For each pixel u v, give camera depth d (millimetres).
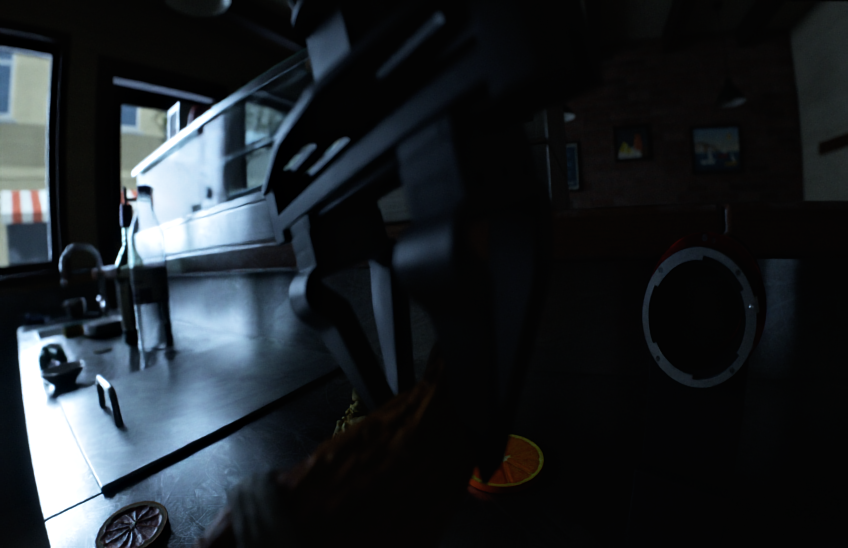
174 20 2057
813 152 2114
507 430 110
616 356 418
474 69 67
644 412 322
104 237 1734
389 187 134
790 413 247
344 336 133
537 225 101
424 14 70
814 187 2149
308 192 127
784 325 308
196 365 554
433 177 80
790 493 165
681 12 2191
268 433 350
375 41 74
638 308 400
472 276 75
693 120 2821
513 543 198
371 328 605
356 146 100
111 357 621
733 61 2537
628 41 3030
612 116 3214
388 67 91
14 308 1249
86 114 1583
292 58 501
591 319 430
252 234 583
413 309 560
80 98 1537
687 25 2582
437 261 73
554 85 78
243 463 293
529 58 58
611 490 227
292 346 682
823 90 1850
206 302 893
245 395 431
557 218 333
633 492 195
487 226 369
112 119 1815
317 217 131
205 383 472
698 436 171
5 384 1182
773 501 166
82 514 195
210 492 249
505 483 248
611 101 3199
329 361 560
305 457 307
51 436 293
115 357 622
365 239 148
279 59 3031
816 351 287
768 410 264
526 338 103
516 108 90
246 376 501
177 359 589
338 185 111
